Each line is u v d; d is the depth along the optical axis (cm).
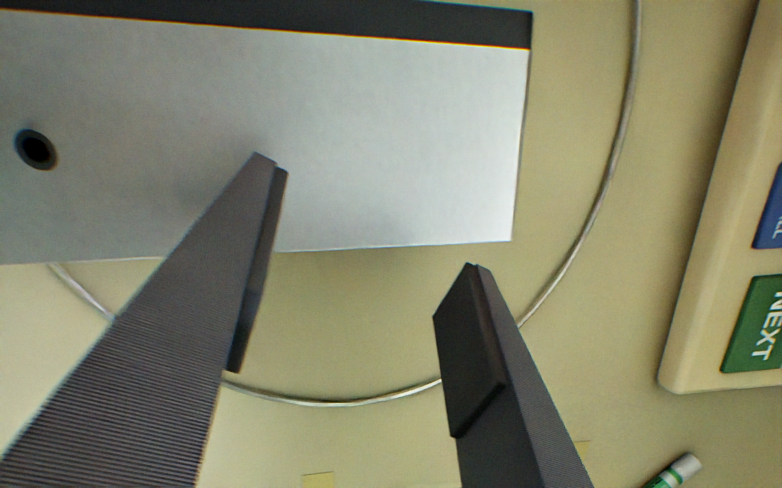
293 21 8.0
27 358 15.0
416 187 10.0
